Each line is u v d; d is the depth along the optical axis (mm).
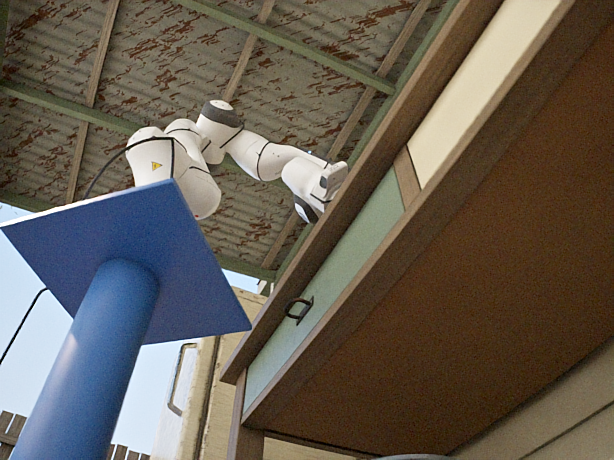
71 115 2533
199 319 830
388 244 704
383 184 810
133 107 2690
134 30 2398
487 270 745
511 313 810
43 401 535
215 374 1524
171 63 2529
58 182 2989
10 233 716
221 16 2260
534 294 780
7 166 2869
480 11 646
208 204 1052
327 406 1008
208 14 2247
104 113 2632
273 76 2633
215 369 1541
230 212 3261
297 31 2472
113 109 2691
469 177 624
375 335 849
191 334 858
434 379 939
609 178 630
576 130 585
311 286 963
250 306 1816
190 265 748
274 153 1274
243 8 2367
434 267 742
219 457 1312
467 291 775
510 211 670
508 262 733
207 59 2543
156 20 2373
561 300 789
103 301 668
